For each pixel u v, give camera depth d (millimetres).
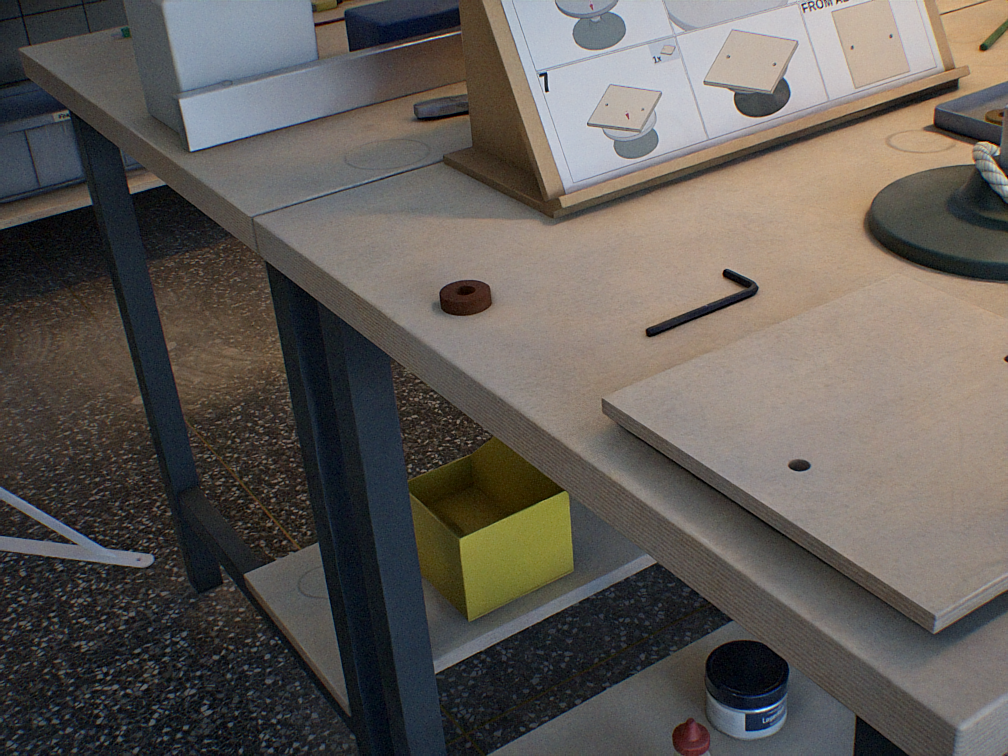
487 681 1690
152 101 1242
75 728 1669
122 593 1906
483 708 1648
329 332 1046
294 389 1175
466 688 1682
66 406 2406
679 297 844
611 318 825
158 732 1652
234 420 2318
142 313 1672
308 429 1180
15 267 2992
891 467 622
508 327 825
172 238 3077
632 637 1744
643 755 1296
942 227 870
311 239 972
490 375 772
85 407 2398
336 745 1610
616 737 1319
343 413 1084
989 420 652
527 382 762
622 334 805
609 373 764
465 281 865
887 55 1134
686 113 1030
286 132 1195
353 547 1252
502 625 1482
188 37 1143
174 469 1787
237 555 1667
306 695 1692
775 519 601
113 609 1875
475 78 1061
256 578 1590
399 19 1254
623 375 761
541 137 969
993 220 865
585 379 760
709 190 1000
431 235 962
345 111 1234
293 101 1200
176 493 1804
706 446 649
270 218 1014
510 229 961
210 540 1721
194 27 1143
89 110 1347
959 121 1057
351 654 1309
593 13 997
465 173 1066
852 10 1119
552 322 826
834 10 1110
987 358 705
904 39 1145
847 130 1093
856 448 638
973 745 514
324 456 1191
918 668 534
